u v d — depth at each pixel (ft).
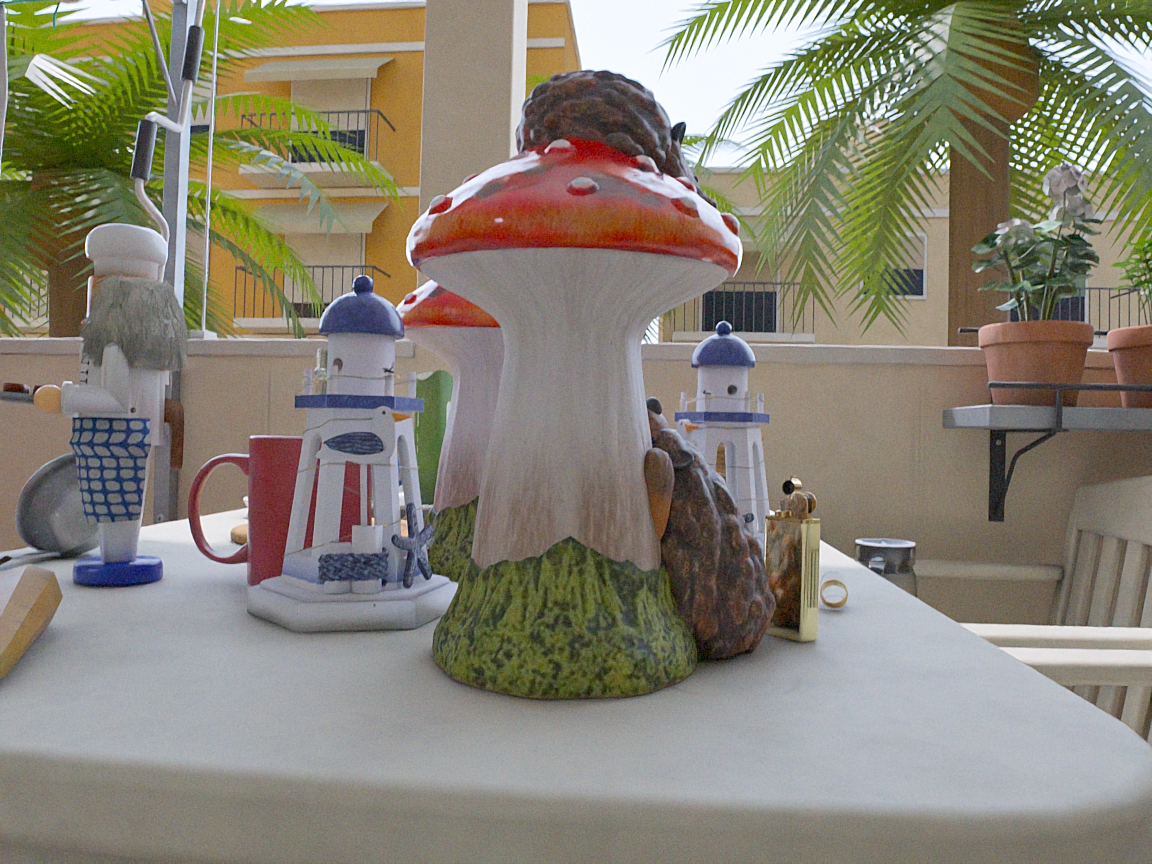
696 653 1.229
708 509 1.258
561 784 0.801
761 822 0.757
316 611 1.381
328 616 1.386
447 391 3.170
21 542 4.954
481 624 1.129
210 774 0.811
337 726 0.943
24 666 1.123
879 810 0.759
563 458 1.157
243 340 4.813
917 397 4.491
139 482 1.738
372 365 1.514
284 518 1.710
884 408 4.506
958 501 4.466
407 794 0.789
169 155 4.780
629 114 1.222
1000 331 3.976
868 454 4.512
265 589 1.501
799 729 0.965
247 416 4.829
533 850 0.770
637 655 1.088
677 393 4.608
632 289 1.132
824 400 4.536
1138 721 3.369
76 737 0.874
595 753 0.882
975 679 1.174
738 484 1.987
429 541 1.970
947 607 4.465
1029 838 0.738
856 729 0.966
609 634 1.095
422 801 0.785
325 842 0.788
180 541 2.420
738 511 1.306
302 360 4.802
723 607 1.231
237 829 0.796
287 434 4.806
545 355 1.190
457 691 1.086
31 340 4.936
